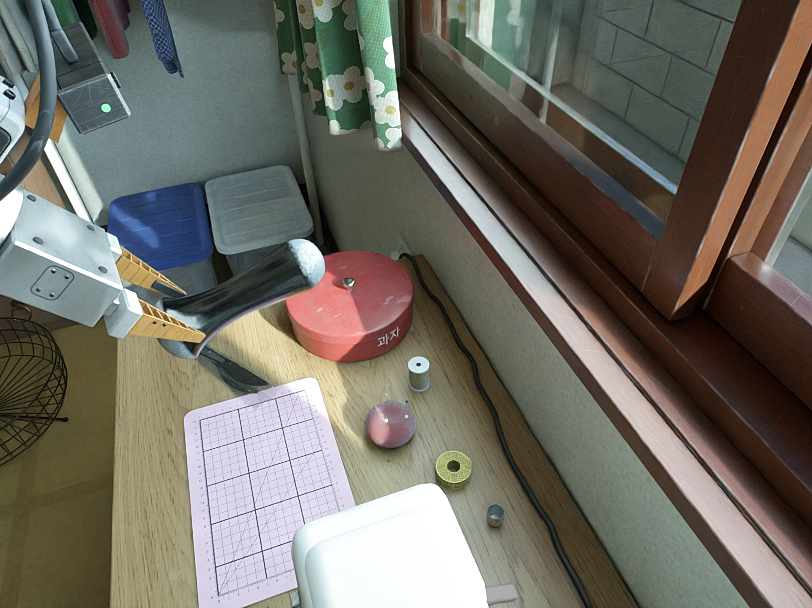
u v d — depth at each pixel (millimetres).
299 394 770
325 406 757
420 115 858
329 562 326
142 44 1825
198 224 1888
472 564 331
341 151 1492
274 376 797
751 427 411
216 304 486
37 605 1267
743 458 421
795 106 369
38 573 1319
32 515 1425
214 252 2192
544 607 567
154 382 797
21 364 1799
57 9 1257
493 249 623
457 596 310
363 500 657
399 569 322
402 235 1095
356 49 830
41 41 293
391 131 828
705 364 455
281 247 501
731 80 367
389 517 349
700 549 454
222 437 724
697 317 493
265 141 2171
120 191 2108
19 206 363
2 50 1274
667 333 481
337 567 324
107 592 1283
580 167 562
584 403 576
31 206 400
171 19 1807
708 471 421
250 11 1868
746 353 462
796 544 374
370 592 313
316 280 507
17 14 1299
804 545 373
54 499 1454
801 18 321
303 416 743
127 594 589
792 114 373
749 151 378
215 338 855
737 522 390
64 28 383
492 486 664
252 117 2095
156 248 1799
